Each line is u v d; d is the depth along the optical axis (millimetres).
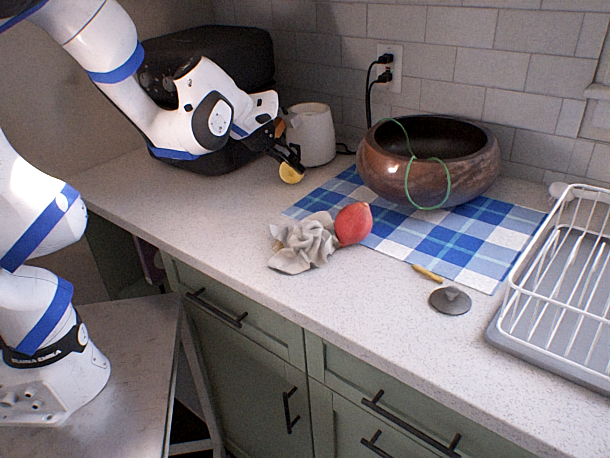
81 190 1155
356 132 1288
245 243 910
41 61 1096
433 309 723
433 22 1011
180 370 1661
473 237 867
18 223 616
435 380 612
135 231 1009
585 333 659
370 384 762
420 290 762
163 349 888
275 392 1013
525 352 638
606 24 818
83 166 1259
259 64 1128
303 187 1088
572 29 854
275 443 1154
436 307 719
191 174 1188
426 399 674
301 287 788
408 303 738
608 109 875
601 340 646
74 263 1330
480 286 755
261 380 1030
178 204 1060
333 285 787
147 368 852
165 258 1035
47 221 631
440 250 844
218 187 1118
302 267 821
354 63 1188
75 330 757
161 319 958
